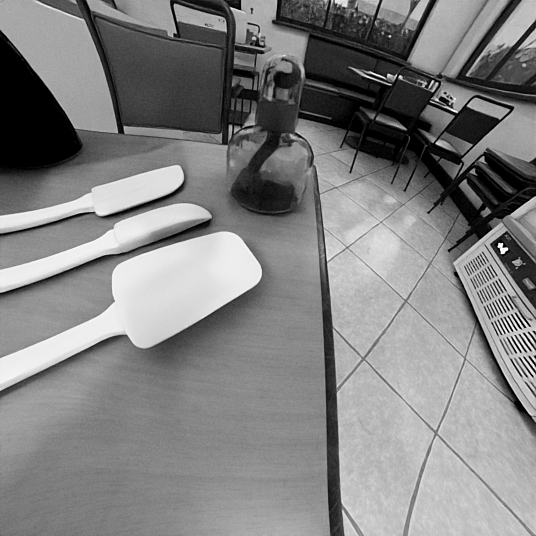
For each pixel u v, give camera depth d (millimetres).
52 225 142
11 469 72
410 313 1028
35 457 74
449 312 1080
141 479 75
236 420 97
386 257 1245
